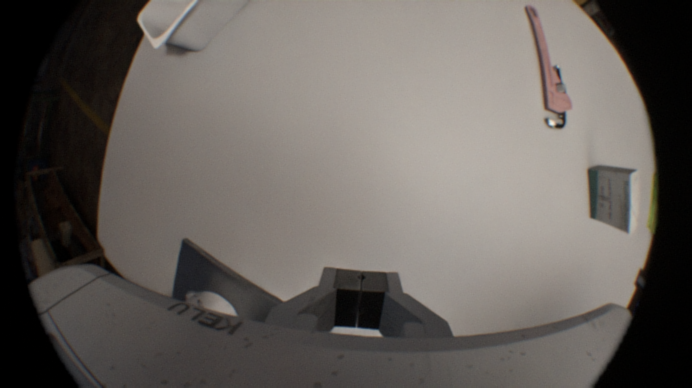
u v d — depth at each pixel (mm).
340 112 440
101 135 1551
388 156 435
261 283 515
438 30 386
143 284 605
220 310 492
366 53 417
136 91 523
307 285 496
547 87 341
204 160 503
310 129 453
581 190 366
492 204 411
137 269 602
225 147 489
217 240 522
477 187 413
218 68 471
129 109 535
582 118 346
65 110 1718
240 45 456
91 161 1622
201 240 531
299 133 458
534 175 388
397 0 390
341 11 412
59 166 1841
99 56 1494
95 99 1540
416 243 446
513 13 346
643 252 302
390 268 460
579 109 345
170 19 425
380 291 82
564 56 334
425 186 430
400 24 397
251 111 469
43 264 838
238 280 505
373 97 426
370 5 401
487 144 400
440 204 429
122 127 547
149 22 372
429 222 437
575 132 355
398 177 437
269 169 477
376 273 94
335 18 416
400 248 452
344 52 423
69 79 1673
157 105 513
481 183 411
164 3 375
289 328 51
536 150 381
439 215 432
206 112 488
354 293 83
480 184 411
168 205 539
